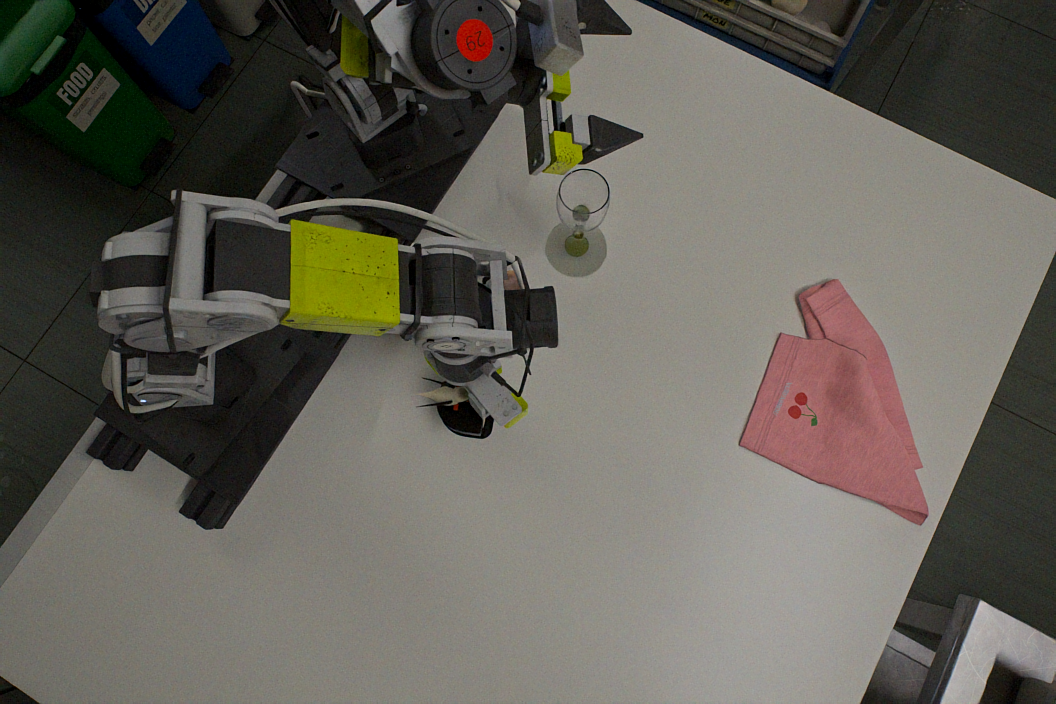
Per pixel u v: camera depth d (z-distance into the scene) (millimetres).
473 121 825
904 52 1912
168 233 433
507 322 567
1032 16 1936
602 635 731
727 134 870
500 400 646
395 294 469
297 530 758
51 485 775
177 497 768
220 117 1878
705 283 823
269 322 422
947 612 825
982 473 1636
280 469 774
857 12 1599
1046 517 1611
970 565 1587
